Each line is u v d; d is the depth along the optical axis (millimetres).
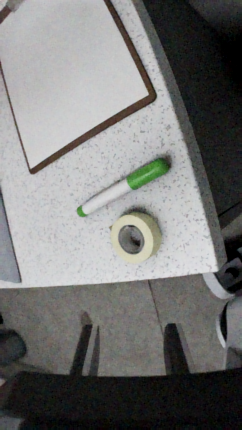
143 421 82
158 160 307
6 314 2381
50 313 1999
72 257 429
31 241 477
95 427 82
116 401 91
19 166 461
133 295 1547
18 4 392
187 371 119
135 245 359
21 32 403
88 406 89
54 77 380
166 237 336
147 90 308
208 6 645
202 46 539
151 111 315
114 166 357
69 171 400
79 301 1797
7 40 425
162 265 345
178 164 310
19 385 97
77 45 347
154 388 97
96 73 340
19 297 2190
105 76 334
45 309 2023
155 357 1544
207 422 81
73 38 349
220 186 393
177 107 308
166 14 415
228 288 1023
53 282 465
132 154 340
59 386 98
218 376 99
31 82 407
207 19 719
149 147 326
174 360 130
